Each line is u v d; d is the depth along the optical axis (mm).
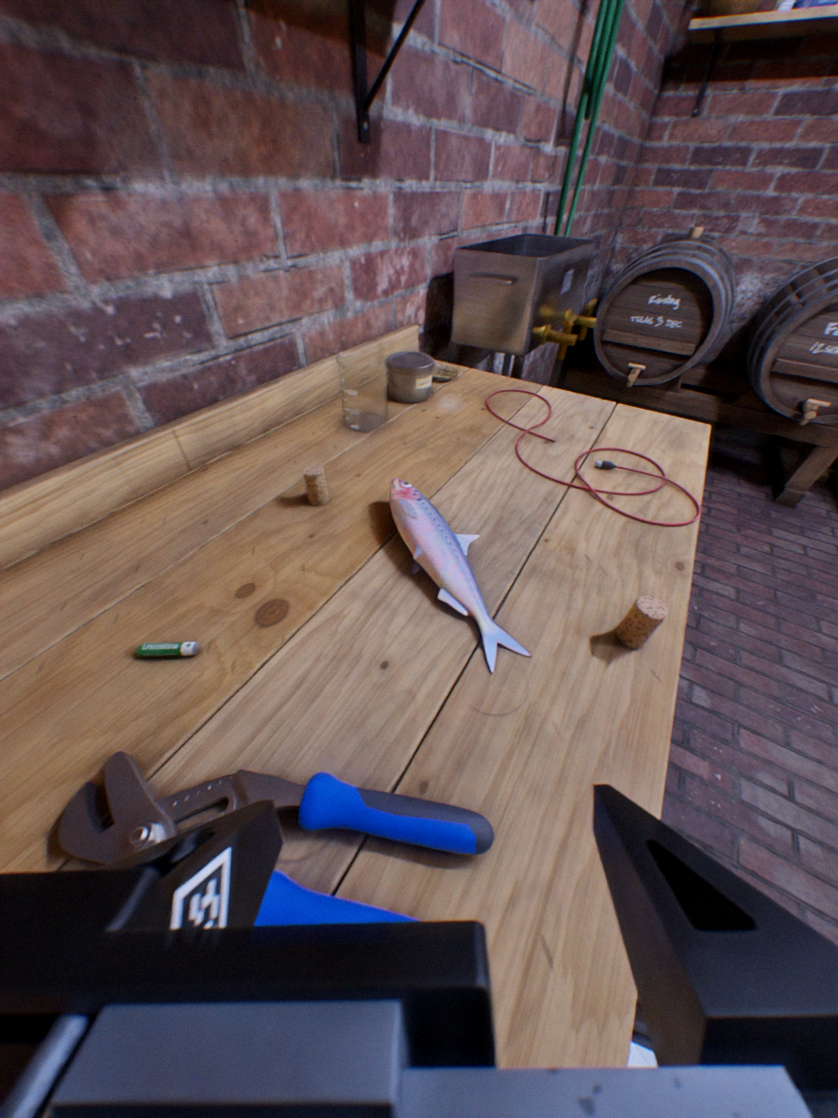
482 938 53
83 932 58
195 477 492
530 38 800
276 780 239
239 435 541
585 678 309
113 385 410
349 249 609
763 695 1218
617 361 1864
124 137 346
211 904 80
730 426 2360
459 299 812
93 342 382
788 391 1611
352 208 583
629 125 1582
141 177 367
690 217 1941
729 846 936
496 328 808
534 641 332
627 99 1443
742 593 1523
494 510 461
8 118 290
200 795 237
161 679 298
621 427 629
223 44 382
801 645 1357
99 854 211
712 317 1599
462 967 50
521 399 696
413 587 372
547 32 840
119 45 324
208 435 501
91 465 403
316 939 55
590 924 207
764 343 1585
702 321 1622
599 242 1872
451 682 303
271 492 474
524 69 822
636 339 1756
